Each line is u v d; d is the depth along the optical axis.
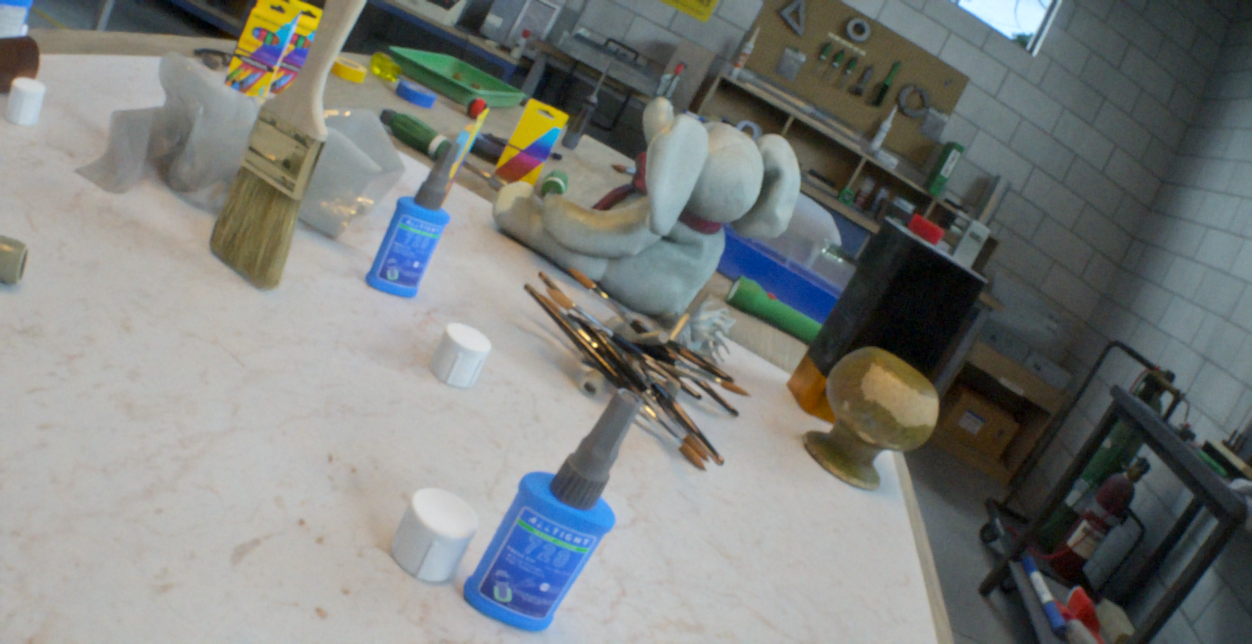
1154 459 2.845
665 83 3.628
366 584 0.283
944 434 4.056
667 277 0.749
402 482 0.355
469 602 0.304
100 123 0.517
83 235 0.378
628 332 0.645
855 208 3.917
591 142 1.684
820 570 0.469
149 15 4.170
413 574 0.301
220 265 0.439
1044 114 4.004
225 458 0.301
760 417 0.667
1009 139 4.083
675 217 0.689
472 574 0.307
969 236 3.637
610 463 0.284
